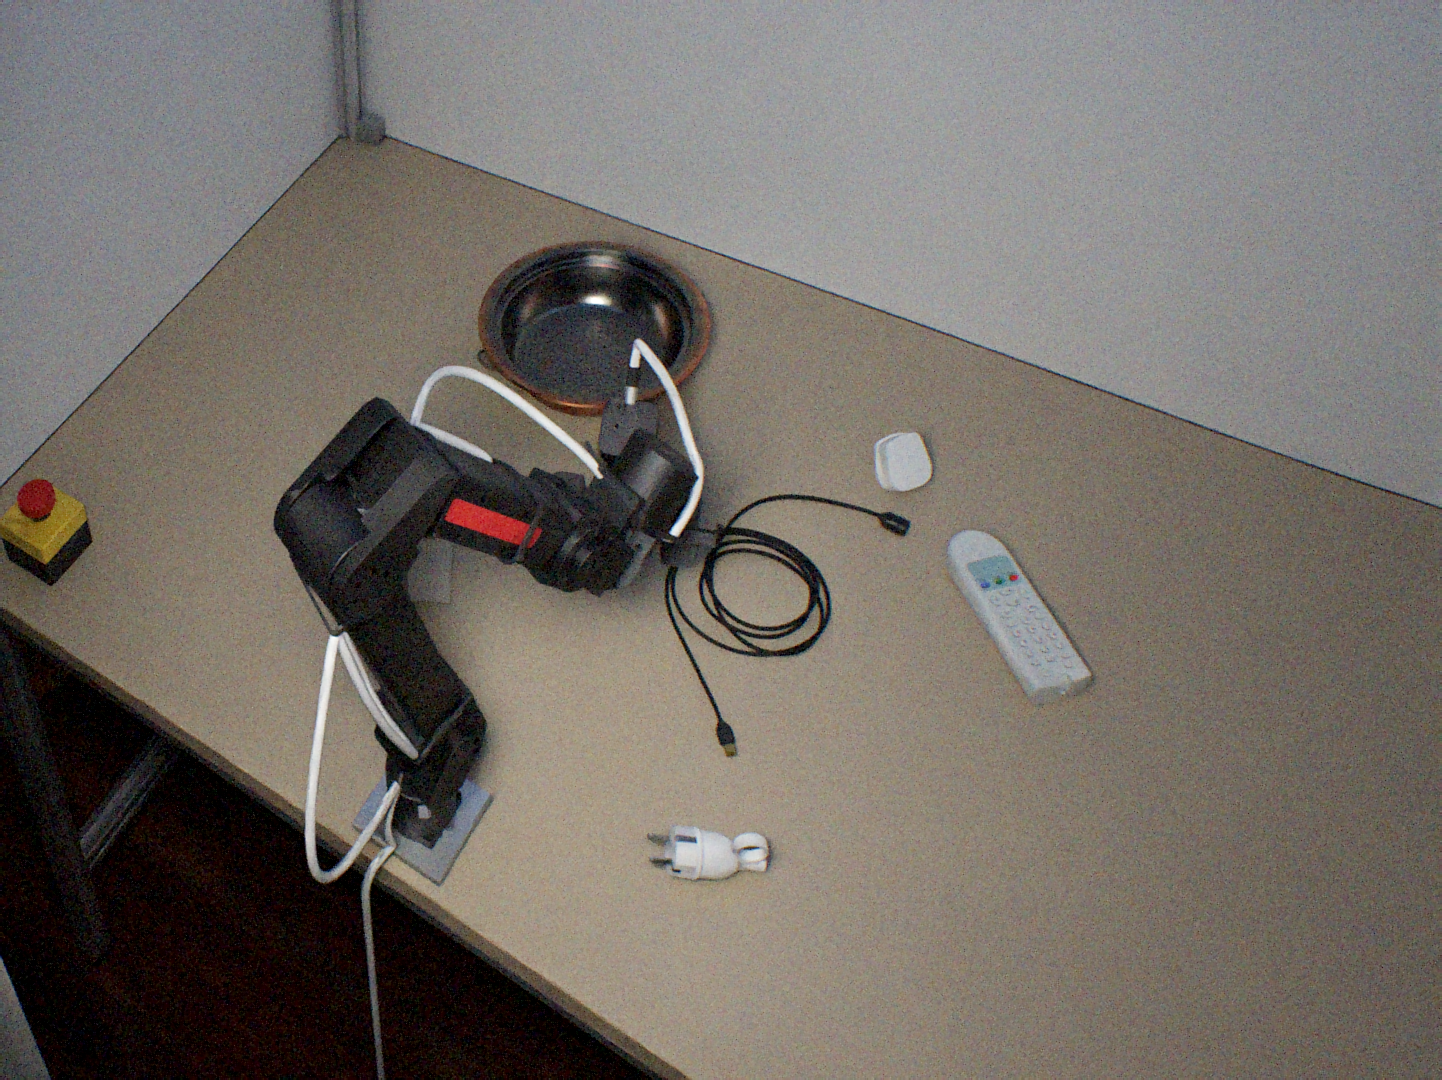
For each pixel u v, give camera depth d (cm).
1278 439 140.0
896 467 141.4
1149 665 127.8
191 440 160.3
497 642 137.5
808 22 146.5
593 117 169.7
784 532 141.9
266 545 148.9
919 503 142.2
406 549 96.6
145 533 152.1
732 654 133.6
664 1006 113.7
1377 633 127.2
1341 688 124.2
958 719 126.6
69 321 159.5
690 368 150.1
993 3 134.0
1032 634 128.3
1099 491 140.5
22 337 153.8
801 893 118.2
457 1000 198.3
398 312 169.8
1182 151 130.8
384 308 170.6
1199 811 118.6
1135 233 137.6
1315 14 118.9
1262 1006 108.5
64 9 142.8
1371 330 129.6
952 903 116.2
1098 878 116.1
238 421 161.3
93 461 160.1
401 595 102.3
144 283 168.7
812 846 120.7
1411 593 129.4
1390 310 127.8
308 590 101.0
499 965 122.5
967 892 116.6
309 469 99.7
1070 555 136.2
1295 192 127.0
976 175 144.3
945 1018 110.6
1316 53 120.3
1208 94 126.9
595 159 172.9
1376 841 115.6
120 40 151.1
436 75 181.3
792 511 143.5
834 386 153.5
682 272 159.8
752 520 143.4
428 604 141.4
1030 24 133.0
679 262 169.2
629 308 164.3
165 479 156.9
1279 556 133.3
